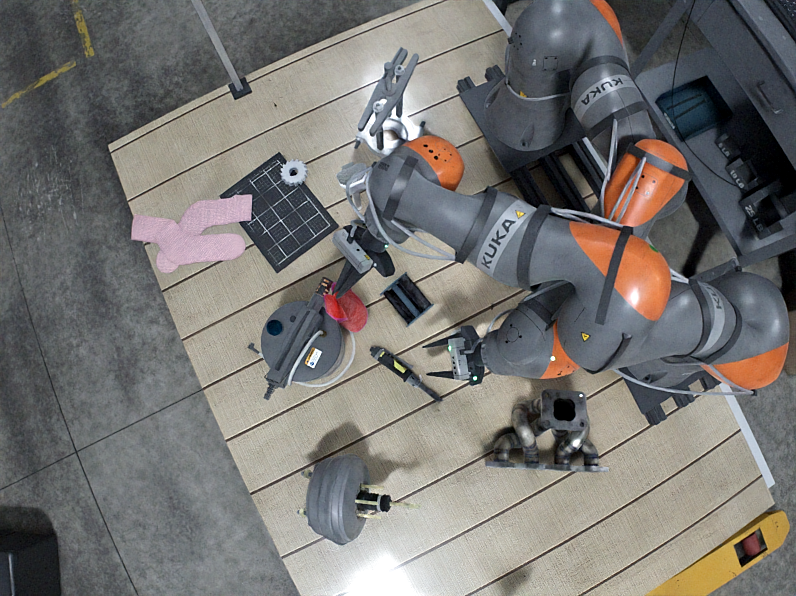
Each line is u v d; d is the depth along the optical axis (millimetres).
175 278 1366
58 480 1965
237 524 1941
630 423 1291
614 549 1233
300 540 1243
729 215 1758
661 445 1280
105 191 2196
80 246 2150
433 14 1516
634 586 1214
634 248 679
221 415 1300
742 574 1881
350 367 1322
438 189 778
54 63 2332
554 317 888
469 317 1344
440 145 838
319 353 1119
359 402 1306
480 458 1279
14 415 2014
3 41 2371
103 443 1996
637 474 1267
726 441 1279
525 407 1259
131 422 2012
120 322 2088
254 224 1389
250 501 1957
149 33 2352
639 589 1212
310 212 1394
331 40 1499
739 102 1847
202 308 1351
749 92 1327
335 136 1439
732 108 1841
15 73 2328
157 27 2357
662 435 1285
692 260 2129
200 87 2288
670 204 865
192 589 1891
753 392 897
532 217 753
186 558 1914
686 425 1289
